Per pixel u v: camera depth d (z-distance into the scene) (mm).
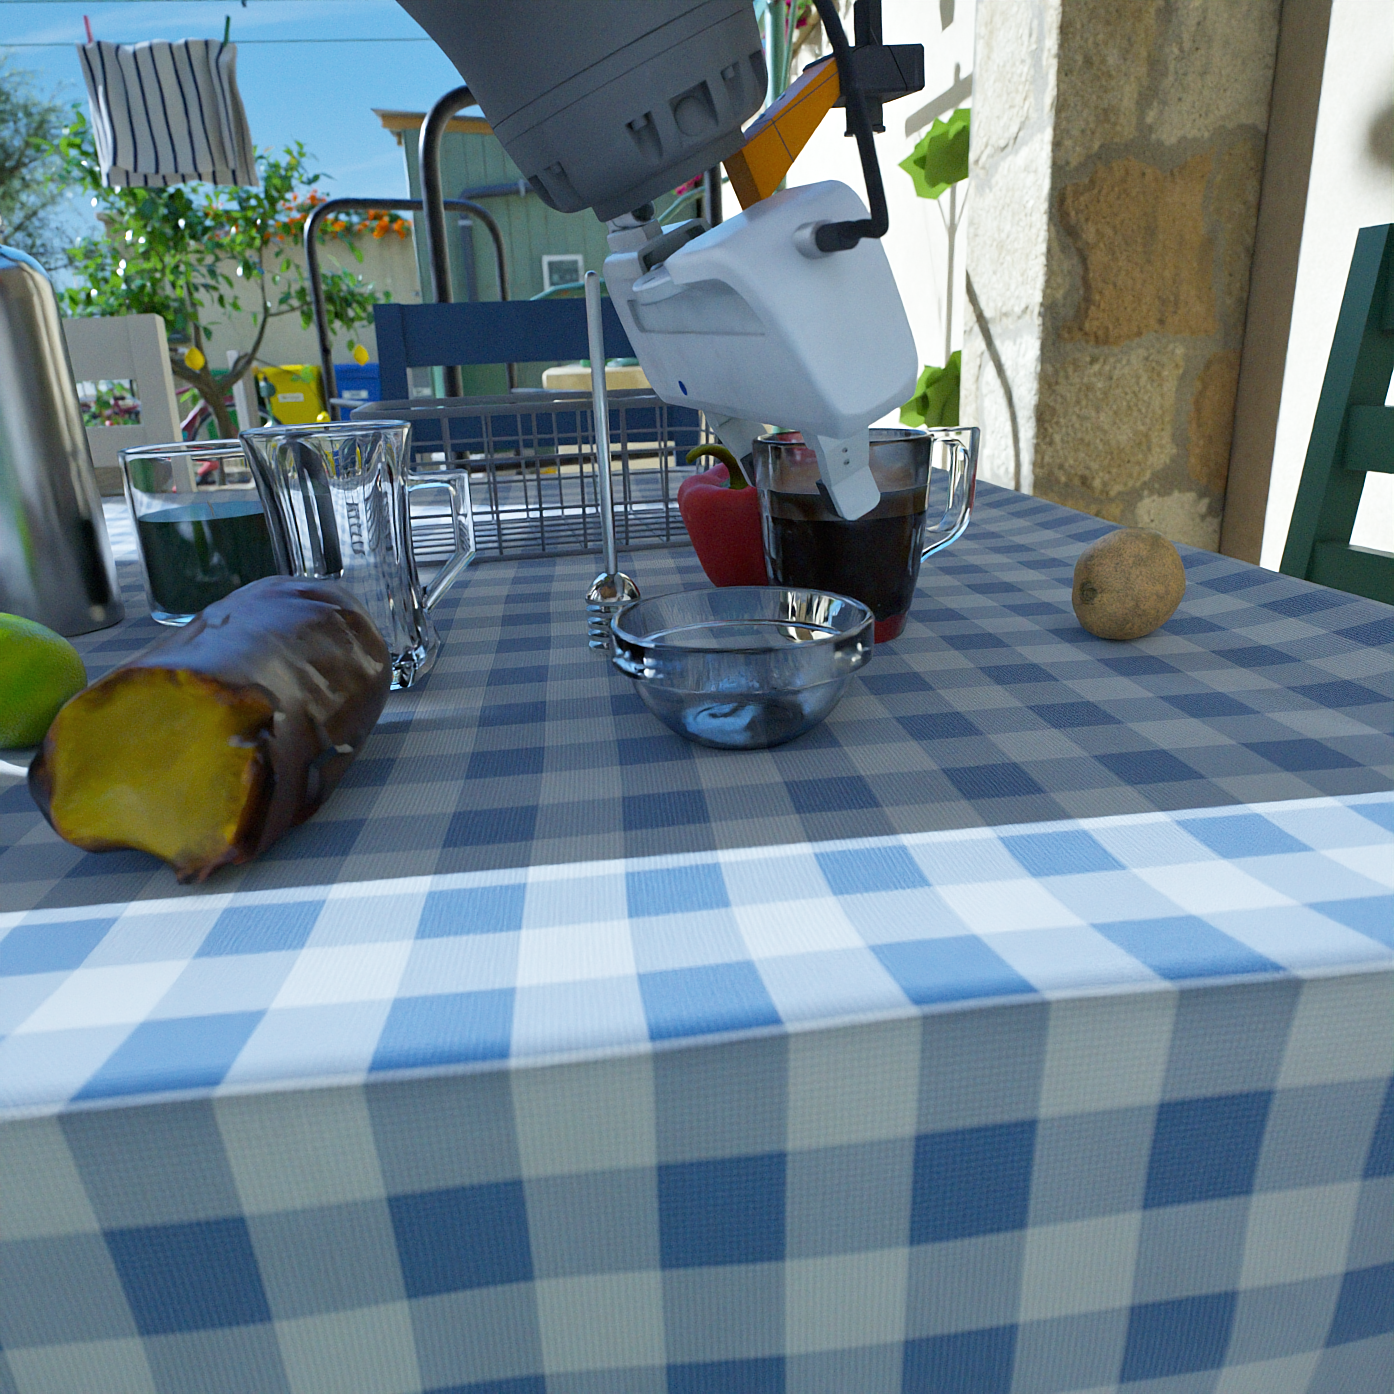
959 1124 202
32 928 256
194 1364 204
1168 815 290
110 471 4190
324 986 222
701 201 6999
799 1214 206
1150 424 1477
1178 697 383
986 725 364
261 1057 192
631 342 504
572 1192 199
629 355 1364
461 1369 214
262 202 3835
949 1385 226
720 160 376
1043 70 1351
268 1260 195
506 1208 199
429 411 643
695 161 371
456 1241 201
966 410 1705
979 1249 214
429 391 8914
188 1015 212
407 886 269
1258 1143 215
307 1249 195
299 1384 209
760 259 331
